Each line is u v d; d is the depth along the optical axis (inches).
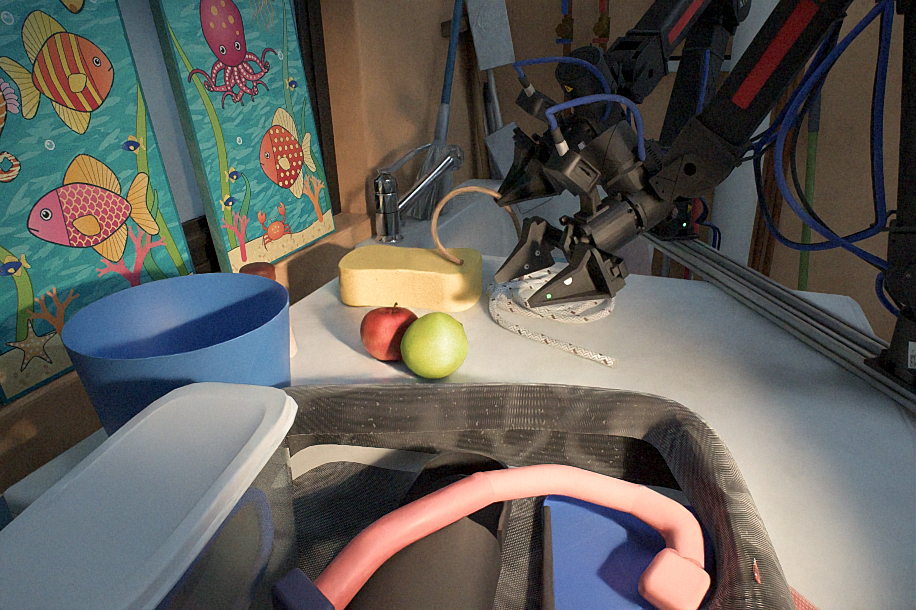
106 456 13.35
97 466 13.02
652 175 25.86
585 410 20.19
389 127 53.68
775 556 14.85
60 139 27.67
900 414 22.72
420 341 24.85
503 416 20.21
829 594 15.44
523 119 74.80
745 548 14.55
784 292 31.63
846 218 66.39
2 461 25.49
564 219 27.10
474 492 16.08
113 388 18.92
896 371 23.23
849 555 16.58
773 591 13.70
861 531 17.37
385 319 26.62
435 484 19.51
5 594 9.86
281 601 12.99
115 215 30.40
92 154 29.16
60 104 27.61
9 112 25.55
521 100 30.60
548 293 25.02
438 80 61.99
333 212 52.80
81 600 9.75
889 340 69.46
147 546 10.88
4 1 25.17
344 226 49.93
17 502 19.68
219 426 14.33
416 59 56.89
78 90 28.40
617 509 16.84
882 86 19.74
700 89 36.44
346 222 51.04
